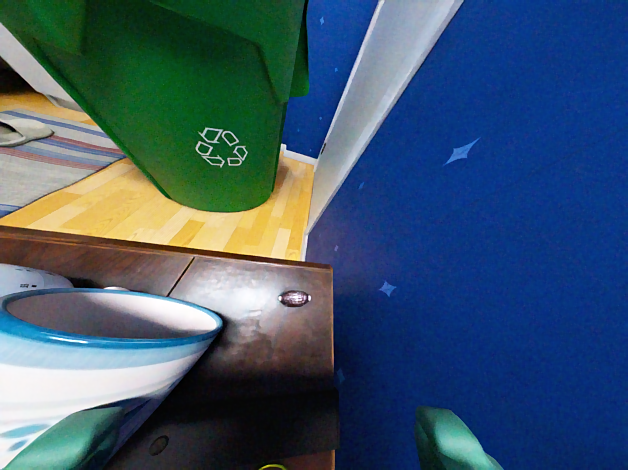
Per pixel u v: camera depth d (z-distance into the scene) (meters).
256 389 0.109
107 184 0.671
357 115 0.492
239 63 0.320
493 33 0.133
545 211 0.080
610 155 0.067
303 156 1.309
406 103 0.234
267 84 0.389
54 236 0.133
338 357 0.222
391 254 0.177
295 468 0.094
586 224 0.068
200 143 0.428
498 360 0.081
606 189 0.066
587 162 0.072
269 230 0.778
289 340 0.133
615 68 0.072
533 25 0.107
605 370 0.057
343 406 0.184
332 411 0.112
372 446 0.135
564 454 0.059
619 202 0.062
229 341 0.121
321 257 0.437
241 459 0.089
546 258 0.076
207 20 0.251
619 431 0.052
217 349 0.116
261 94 0.396
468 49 0.153
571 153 0.077
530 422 0.068
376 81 0.404
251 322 0.133
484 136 0.117
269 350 0.125
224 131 0.419
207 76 0.315
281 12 0.295
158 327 0.111
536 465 0.064
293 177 1.155
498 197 0.099
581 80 0.080
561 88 0.086
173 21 0.246
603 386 0.056
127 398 0.054
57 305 0.080
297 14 0.329
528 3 0.113
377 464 0.127
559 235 0.074
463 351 0.095
